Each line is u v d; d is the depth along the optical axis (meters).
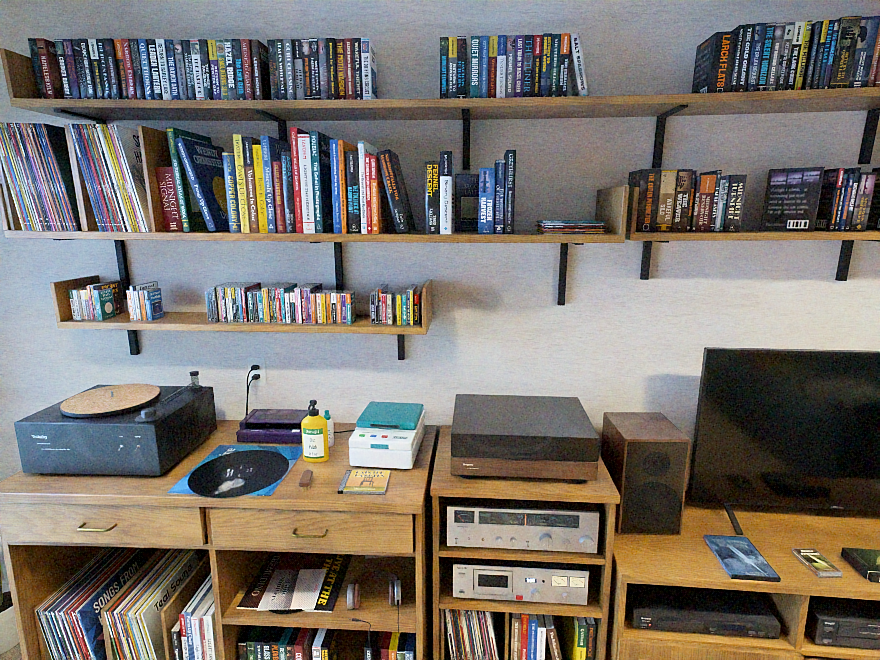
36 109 1.691
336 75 1.634
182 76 1.670
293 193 1.577
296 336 2.001
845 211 1.608
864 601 1.651
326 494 1.536
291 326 1.768
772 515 1.861
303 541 1.548
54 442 1.618
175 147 1.575
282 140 1.821
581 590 1.649
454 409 2.024
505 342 1.951
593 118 1.759
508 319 1.930
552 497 1.548
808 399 1.734
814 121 1.718
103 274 1.998
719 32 1.525
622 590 1.588
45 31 1.819
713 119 1.736
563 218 1.837
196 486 1.574
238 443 1.870
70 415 1.639
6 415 2.159
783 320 1.865
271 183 1.574
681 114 1.710
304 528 1.538
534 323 1.927
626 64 1.716
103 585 1.833
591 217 1.830
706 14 1.671
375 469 1.681
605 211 1.678
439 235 1.538
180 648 1.750
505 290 1.907
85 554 1.951
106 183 1.570
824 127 1.721
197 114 1.722
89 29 1.807
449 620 1.727
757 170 1.761
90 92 1.696
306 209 1.582
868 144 1.703
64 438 1.612
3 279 2.029
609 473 1.812
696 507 1.902
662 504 1.705
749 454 1.789
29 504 1.580
